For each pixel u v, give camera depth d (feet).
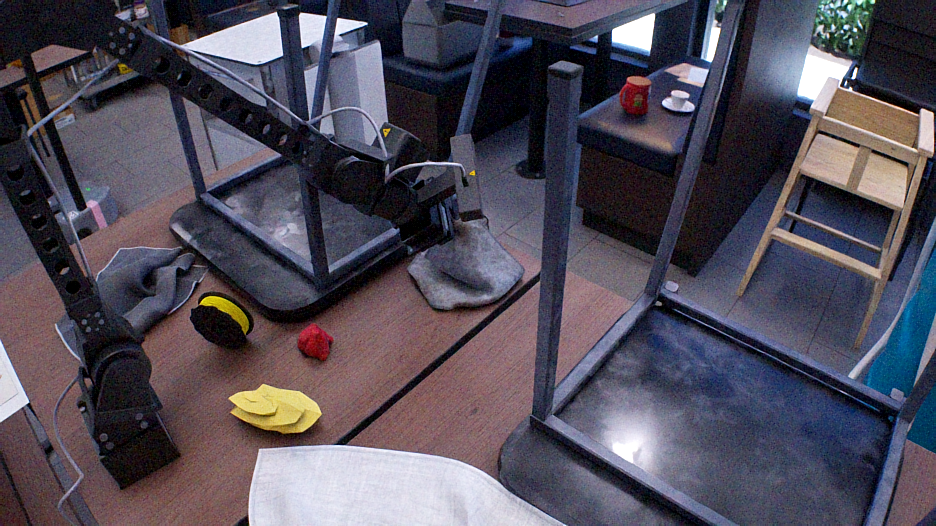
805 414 2.222
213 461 2.214
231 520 2.014
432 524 2.017
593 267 7.129
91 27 1.401
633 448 2.145
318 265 2.813
